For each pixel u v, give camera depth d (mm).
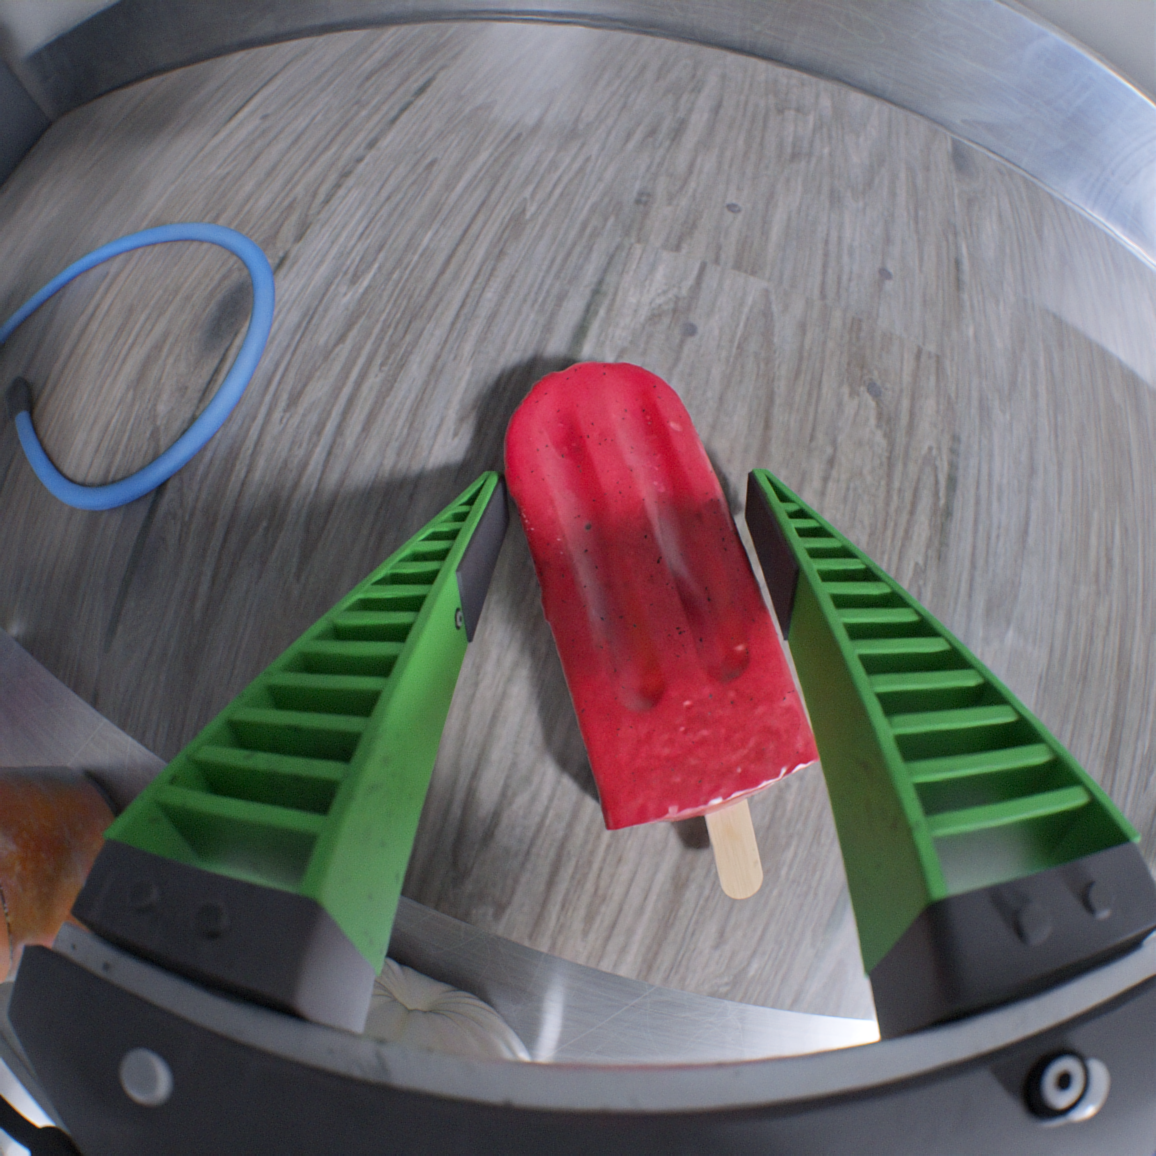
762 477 137
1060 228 174
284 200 186
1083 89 116
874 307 166
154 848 61
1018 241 172
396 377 166
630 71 193
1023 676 144
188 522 162
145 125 217
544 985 138
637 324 166
